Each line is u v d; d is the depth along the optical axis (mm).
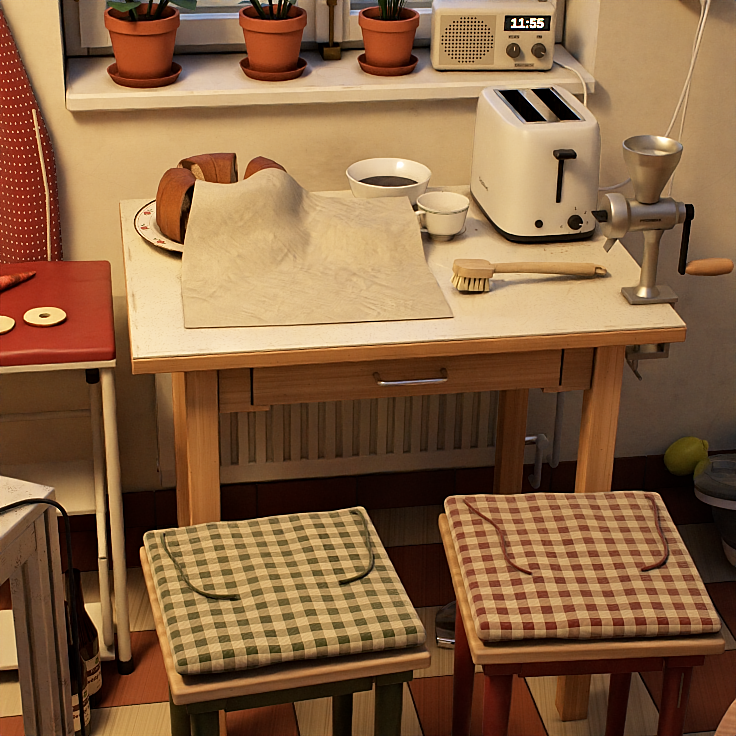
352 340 2231
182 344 2210
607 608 2112
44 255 2813
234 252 2434
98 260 2894
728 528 2968
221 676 2019
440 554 3092
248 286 2383
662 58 2900
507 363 2329
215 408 2275
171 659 2048
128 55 2737
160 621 2120
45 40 2696
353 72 2867
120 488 2610
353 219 2504
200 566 2173
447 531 2328
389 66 2849
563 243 2561
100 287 2691
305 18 2796
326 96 2791
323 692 2097
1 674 2740
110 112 2772
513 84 2686
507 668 2115
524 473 3251
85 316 2589
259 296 2351
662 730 2212
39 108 2748
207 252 2430
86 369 2720
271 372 2270
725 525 2972
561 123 2505
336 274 2427
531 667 2140
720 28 2892
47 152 2737
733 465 3137
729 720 1979
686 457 3224
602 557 2213
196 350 2194
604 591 2146
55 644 1708
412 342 2236
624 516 2309
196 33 2896
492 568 2182
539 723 2652
